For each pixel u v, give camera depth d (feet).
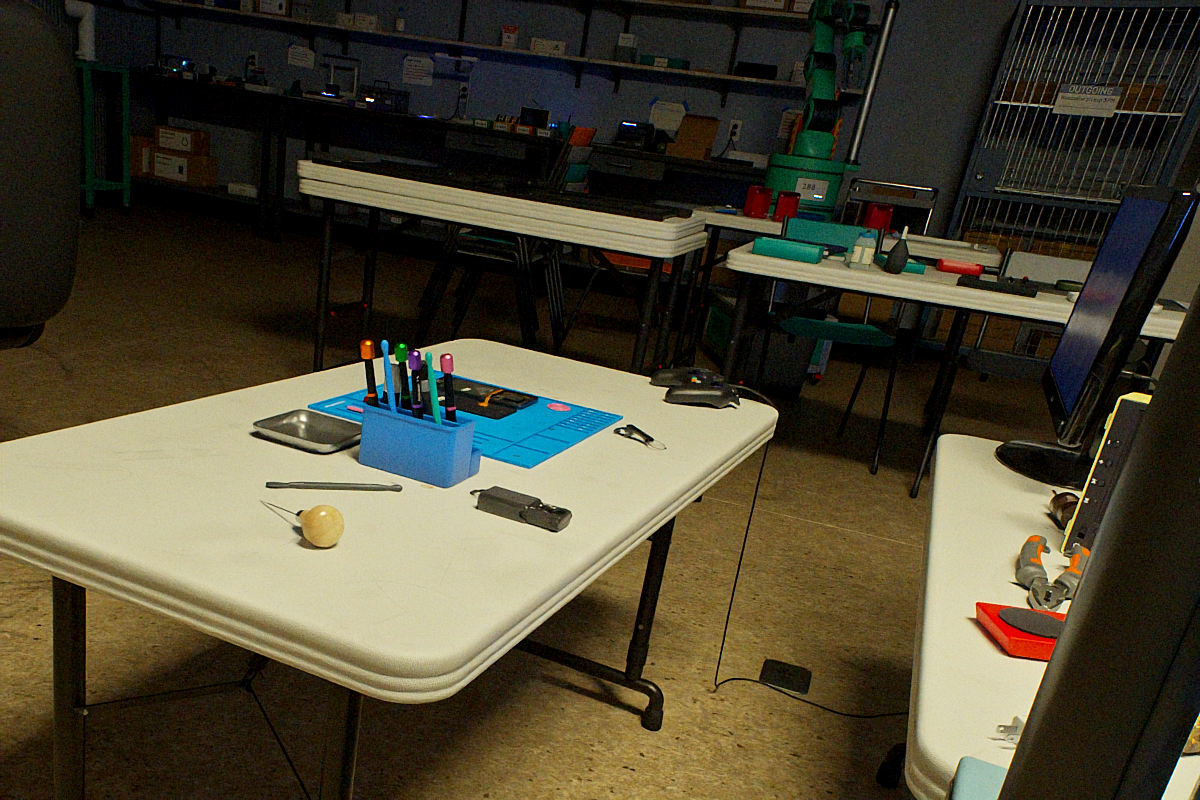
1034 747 1.492
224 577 3.077
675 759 6.394
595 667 6.734
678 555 9.535
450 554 3.458
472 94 23.999
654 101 22.715
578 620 7.999
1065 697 1.443
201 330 15.206
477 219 10.777
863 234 9.858
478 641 2.960
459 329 17.936
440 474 4.032
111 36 24.825
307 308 17.785
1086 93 18.348
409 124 22.473
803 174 16.496
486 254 15.313
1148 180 19.727
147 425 4.268
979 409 17.249
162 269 19.178
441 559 3.410
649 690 6.598
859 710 7.290
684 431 5.324
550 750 6.296
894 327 20.377
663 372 6.159
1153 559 1.338
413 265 24.071
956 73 20.746
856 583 9.476
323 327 12.201
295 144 25.824
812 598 9.019
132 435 4.130
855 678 7.732
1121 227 5.505
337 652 2.864
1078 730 1.432
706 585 8.973
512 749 6.250
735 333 10.606
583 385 5.979
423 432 4.012
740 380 11.765
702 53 22.137
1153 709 1.384
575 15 22.767
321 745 6.033
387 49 24.367
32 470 3.652
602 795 5.948
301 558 3.272
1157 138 20.042
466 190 10.766
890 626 8.691
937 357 21.517
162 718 6.085
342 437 4.460
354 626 2.900
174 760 5.735
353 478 4.018
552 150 21.815
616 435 5.089
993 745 2.773
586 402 5.621
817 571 9.623
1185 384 1.295
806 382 17.559
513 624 3.167
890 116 21.318
